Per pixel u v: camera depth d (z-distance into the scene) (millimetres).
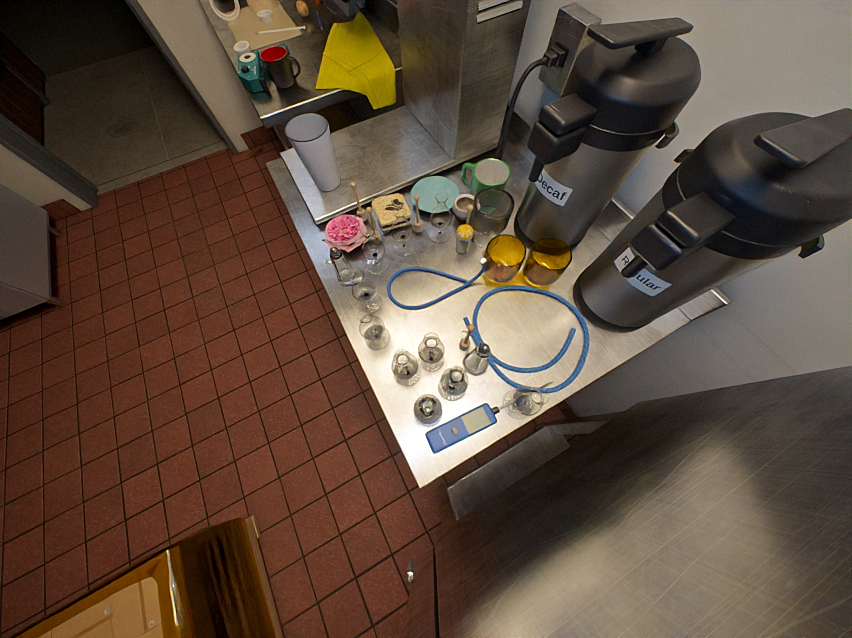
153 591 804
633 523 291
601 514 336
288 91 993
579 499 399
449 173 787
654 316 516
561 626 225
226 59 1736
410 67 738
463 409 546
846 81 334
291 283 1710
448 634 288
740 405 396
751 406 377
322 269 681
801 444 265
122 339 1608
